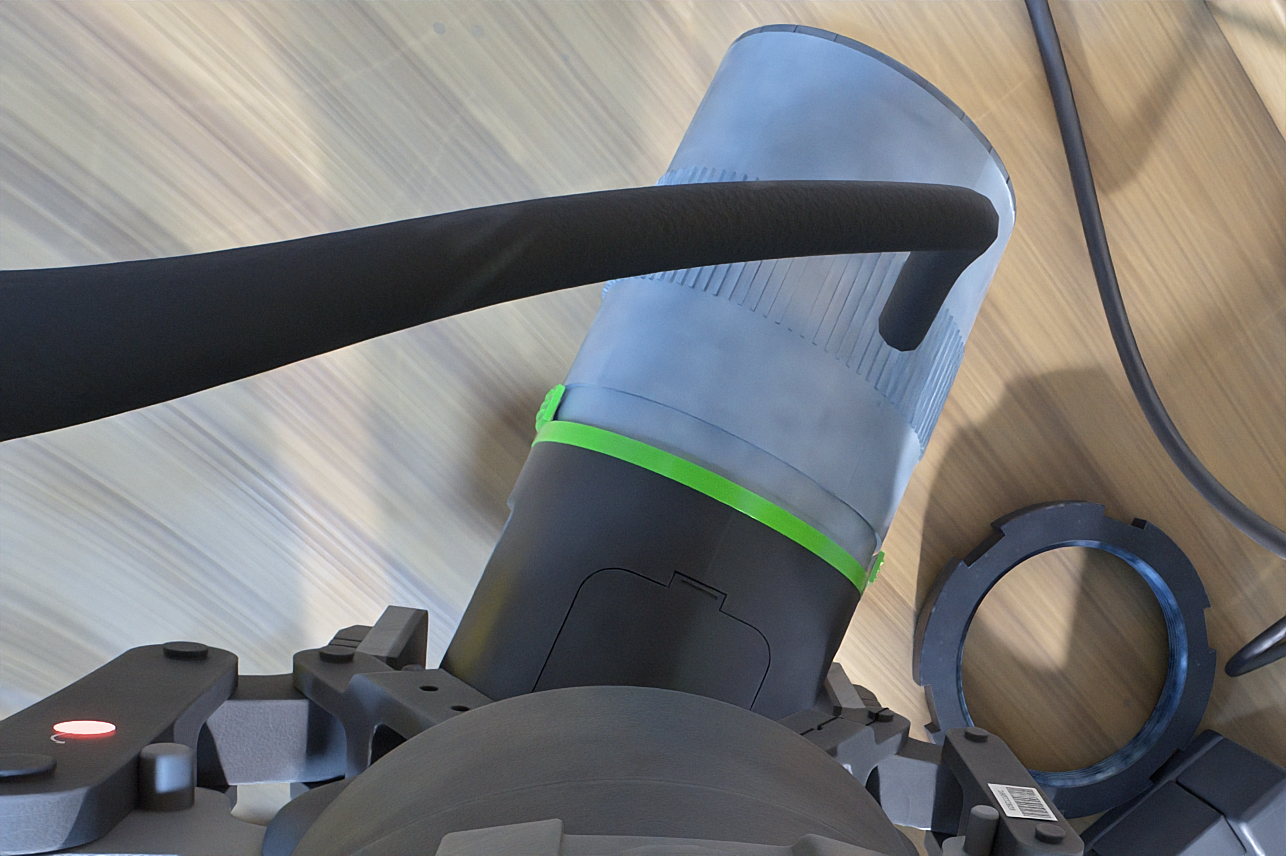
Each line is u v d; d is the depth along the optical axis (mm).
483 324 270
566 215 60
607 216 62
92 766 130
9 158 237
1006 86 304
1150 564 346
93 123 238
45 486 248
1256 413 360
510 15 256
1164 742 365
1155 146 324
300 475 263
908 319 109
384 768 113
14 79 235
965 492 329
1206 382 351
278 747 174
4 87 235
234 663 168
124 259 243
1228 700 385
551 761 103
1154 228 331
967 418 324
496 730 112
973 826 184
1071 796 357
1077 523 333
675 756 109
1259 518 297
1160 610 365
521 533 198
